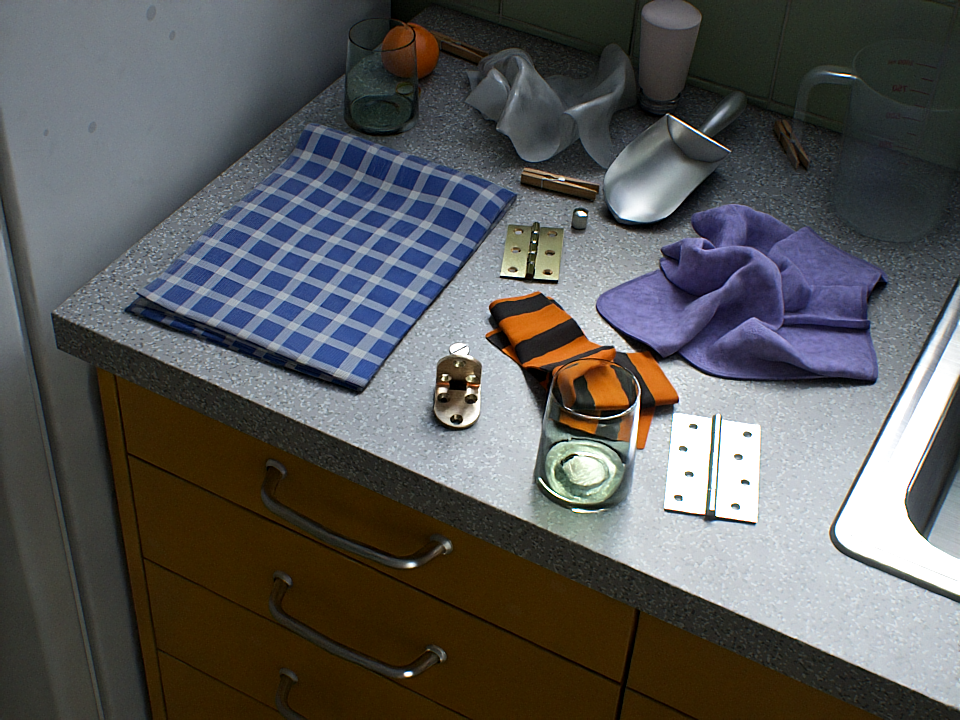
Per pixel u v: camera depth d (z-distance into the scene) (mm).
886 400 1204
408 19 1681
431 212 1347
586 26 1571
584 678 1233
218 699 1568
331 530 1220
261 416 1175
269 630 1436
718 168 1437
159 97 1315
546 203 1381
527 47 1588
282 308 1244
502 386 1195
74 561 1487
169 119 1340
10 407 1284
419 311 1253
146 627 1555
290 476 1272
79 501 1435
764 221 1332
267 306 1244
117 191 1310
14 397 1284
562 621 1203
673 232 1357
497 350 1227
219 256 1288
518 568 1192
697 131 1421
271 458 1271
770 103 1517
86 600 1523
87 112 1233
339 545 1214
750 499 1113
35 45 1147
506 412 1173
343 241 1316
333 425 1154
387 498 1223
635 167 1402
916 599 1052
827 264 1320
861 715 1093
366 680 1402
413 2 1664
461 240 1325
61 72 1186
